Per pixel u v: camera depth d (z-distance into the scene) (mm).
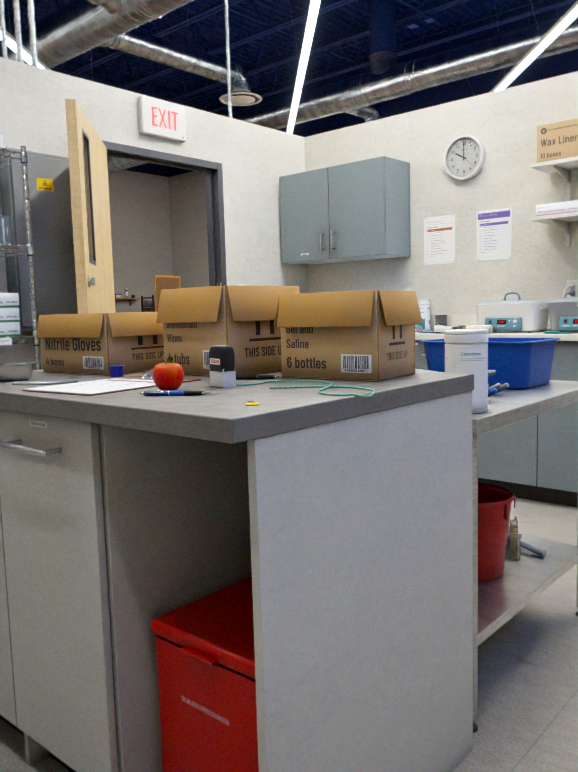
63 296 3648
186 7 9246
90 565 1343
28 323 3508
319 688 1191
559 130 3738
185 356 1724
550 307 3651
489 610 1874
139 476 1372
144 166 15464
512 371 2130
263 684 1082
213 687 1251
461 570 1573
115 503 1333
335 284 5151
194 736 1302
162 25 10804
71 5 7146
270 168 4946
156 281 12979
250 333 1662
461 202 4428
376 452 1289
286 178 4942
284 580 1108
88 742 1415
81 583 1372
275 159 4981
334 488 1196
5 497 1550
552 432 3580
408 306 1519
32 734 1577
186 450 1461
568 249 4020
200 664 1269
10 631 1600
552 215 3794
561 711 1810
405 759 1424
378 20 9401
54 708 1496
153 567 1410
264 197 4914
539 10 9198
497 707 1836
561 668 2023
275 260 5032
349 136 4940
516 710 1820
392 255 4582
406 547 1387
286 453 1096
